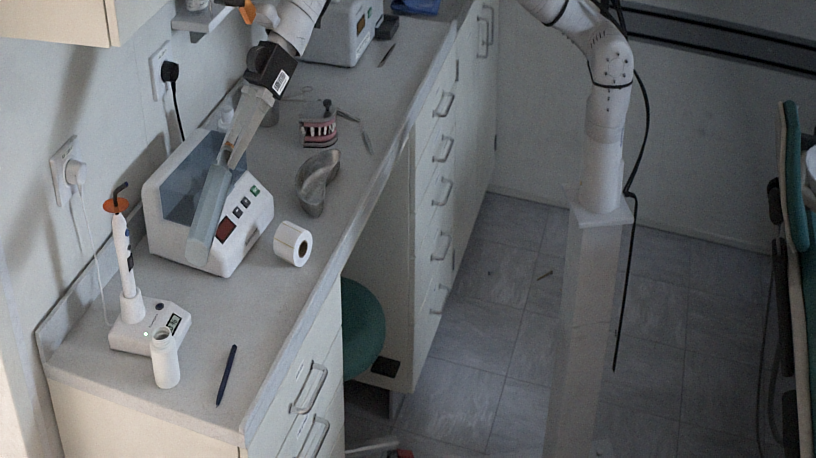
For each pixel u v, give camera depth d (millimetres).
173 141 2093
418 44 2500
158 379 1628
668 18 2853
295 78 2439
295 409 1697
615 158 1791
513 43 3235
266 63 1511
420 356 2692
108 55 1810
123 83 1873
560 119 3265
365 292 2379
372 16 2501
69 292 1775
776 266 1479
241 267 1864
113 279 1895
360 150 2129
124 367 1692
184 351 1702
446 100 2572
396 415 2770
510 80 3307
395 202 2404
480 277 3187
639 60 2995
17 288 1651
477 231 3385
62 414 1782
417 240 2449
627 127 3130
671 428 2521
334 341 1902
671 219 3183
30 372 1714
